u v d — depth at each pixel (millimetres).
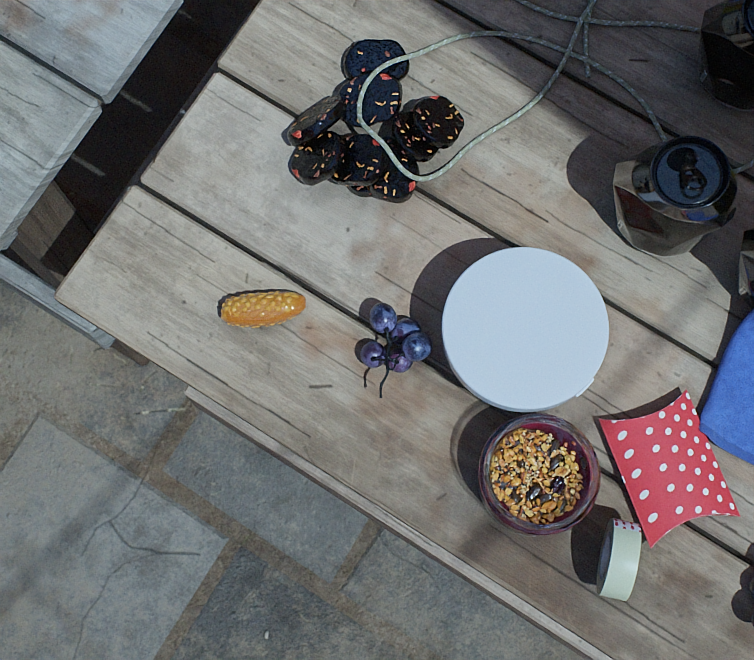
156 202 1029
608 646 947
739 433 975
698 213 911
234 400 991
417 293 1009
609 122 1039
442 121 1016
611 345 997
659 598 954
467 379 924
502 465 928
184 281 1014
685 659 944
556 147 1035
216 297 1010
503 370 923
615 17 1061
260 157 1036
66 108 1016
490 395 921
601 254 1014
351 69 1040
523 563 961
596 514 968
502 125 1036
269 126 1042
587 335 929
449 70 1052
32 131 1012
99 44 1028
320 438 984
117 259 1019
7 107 1017
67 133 1011
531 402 919
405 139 1002
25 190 1001
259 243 1020
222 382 995
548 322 930
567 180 1029
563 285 937
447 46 1057
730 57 998
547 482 924
